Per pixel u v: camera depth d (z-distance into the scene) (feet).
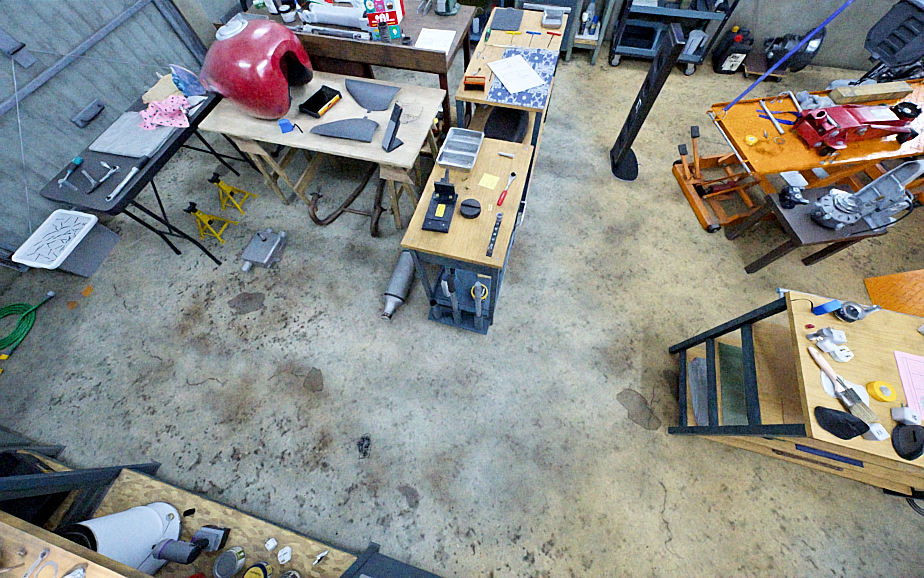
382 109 5.845
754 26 9.512
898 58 5.151
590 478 5.445
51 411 6.217
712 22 9.685
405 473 5.568
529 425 5.829
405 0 6.841
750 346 4.384
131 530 4.195
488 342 6.516
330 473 5.606
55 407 6.247
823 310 3.626
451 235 4.373
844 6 5.033
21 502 4.997
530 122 6.891
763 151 6.103
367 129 5.485
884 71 7.984
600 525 5.163
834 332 3.499
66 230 7.288
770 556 4.928
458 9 6.565
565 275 7.109
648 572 4.894
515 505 5.316
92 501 5.543
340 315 6.878
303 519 5.331
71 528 3.894
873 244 7.186
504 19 6.473
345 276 7.283
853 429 3.086
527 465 5.559
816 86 9.516
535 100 5.409
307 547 4.644
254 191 8.475
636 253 7.289
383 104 5.841
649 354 6.305
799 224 5.870
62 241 7.130
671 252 7.270
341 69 7.404
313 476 5.595
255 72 4.947
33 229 7.650
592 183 8.210
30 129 7.233
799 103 6.636
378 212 7.221
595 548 5.040
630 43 9.726
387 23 5.729
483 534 5.164
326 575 4.500
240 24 4.999
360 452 5.730
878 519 5.078
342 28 6.452
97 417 6.140
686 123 9.030
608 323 6.604
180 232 6.597
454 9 6.520
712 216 7.653
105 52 8.145
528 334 6.560
